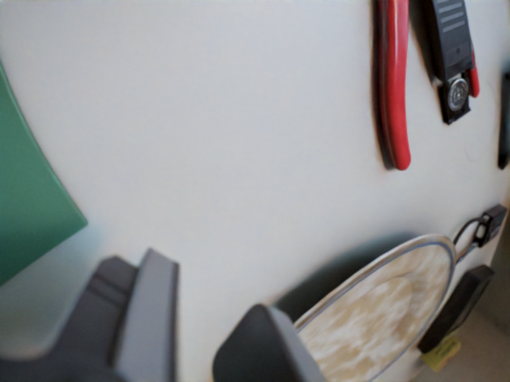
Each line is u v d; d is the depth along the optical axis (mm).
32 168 70
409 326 218
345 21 97
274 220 120
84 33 65
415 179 152
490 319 501
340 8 94
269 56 92
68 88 69
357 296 143
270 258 127
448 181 172
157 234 101
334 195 128
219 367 59
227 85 91
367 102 116
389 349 223
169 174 94
